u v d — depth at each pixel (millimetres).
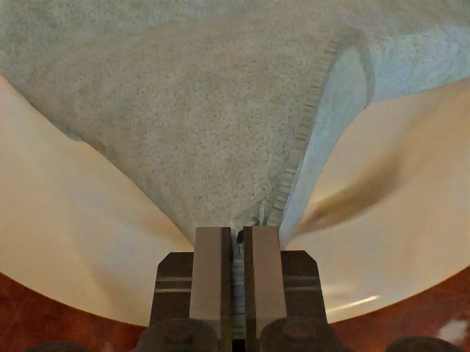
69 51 281
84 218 383
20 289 431
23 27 297
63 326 446
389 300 406
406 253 393
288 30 248
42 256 389
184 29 269
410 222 385
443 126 365
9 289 431
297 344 146
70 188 377
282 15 260
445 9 318
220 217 202
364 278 401
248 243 180
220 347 155
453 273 397
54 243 387
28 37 296
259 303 159
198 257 175
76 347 147
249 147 207
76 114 261
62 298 401
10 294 432
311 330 147
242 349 458
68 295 400
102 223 385
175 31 269
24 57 290
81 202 379
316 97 200
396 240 390
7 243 384
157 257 395
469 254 391
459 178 373
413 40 283
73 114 263
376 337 455
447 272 396
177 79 238
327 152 231
